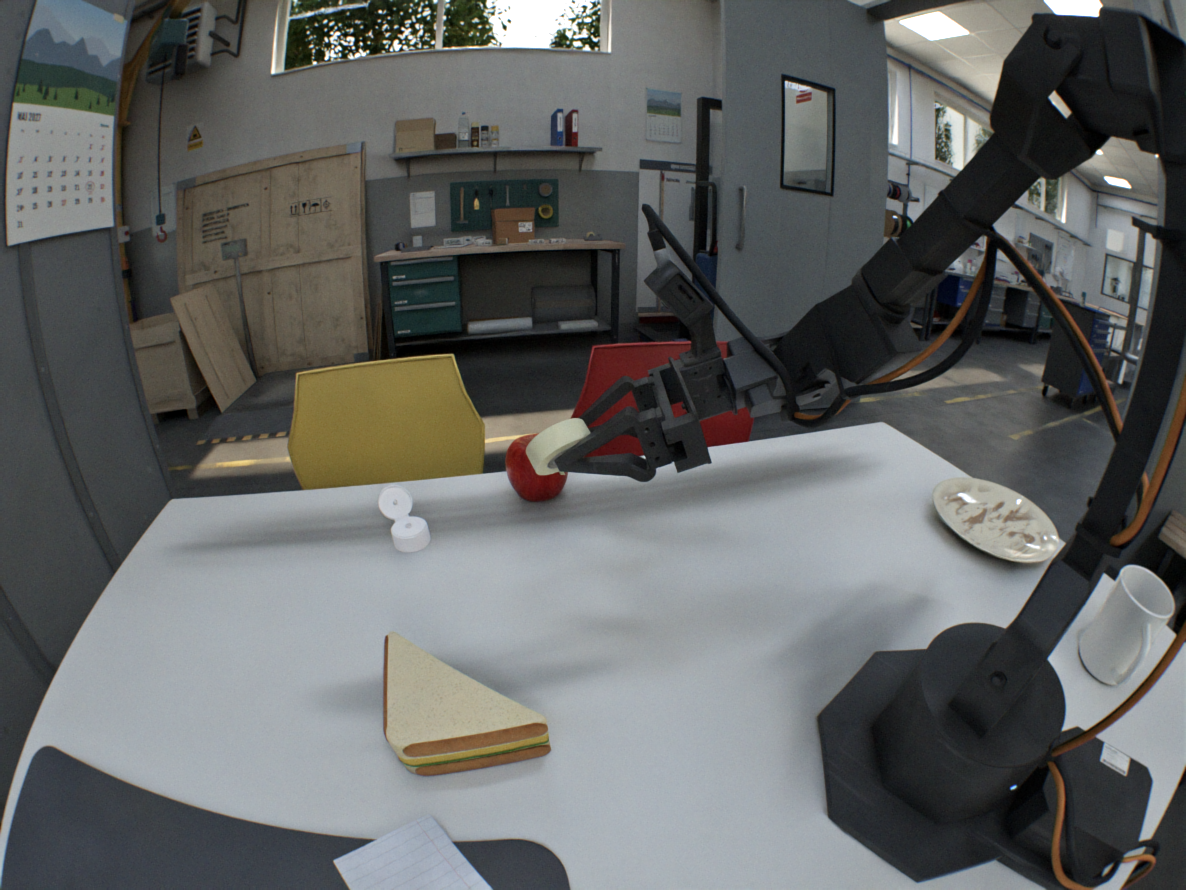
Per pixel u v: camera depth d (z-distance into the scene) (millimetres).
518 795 238
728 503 558
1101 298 6160
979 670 179
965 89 4244
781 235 2306
